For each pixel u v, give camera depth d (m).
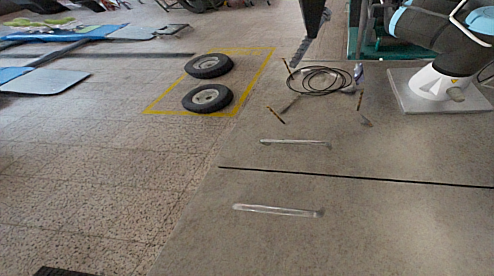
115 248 0.801
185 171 1.037
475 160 0.297
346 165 0.305
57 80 1.739
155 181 1.006
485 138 0.323
